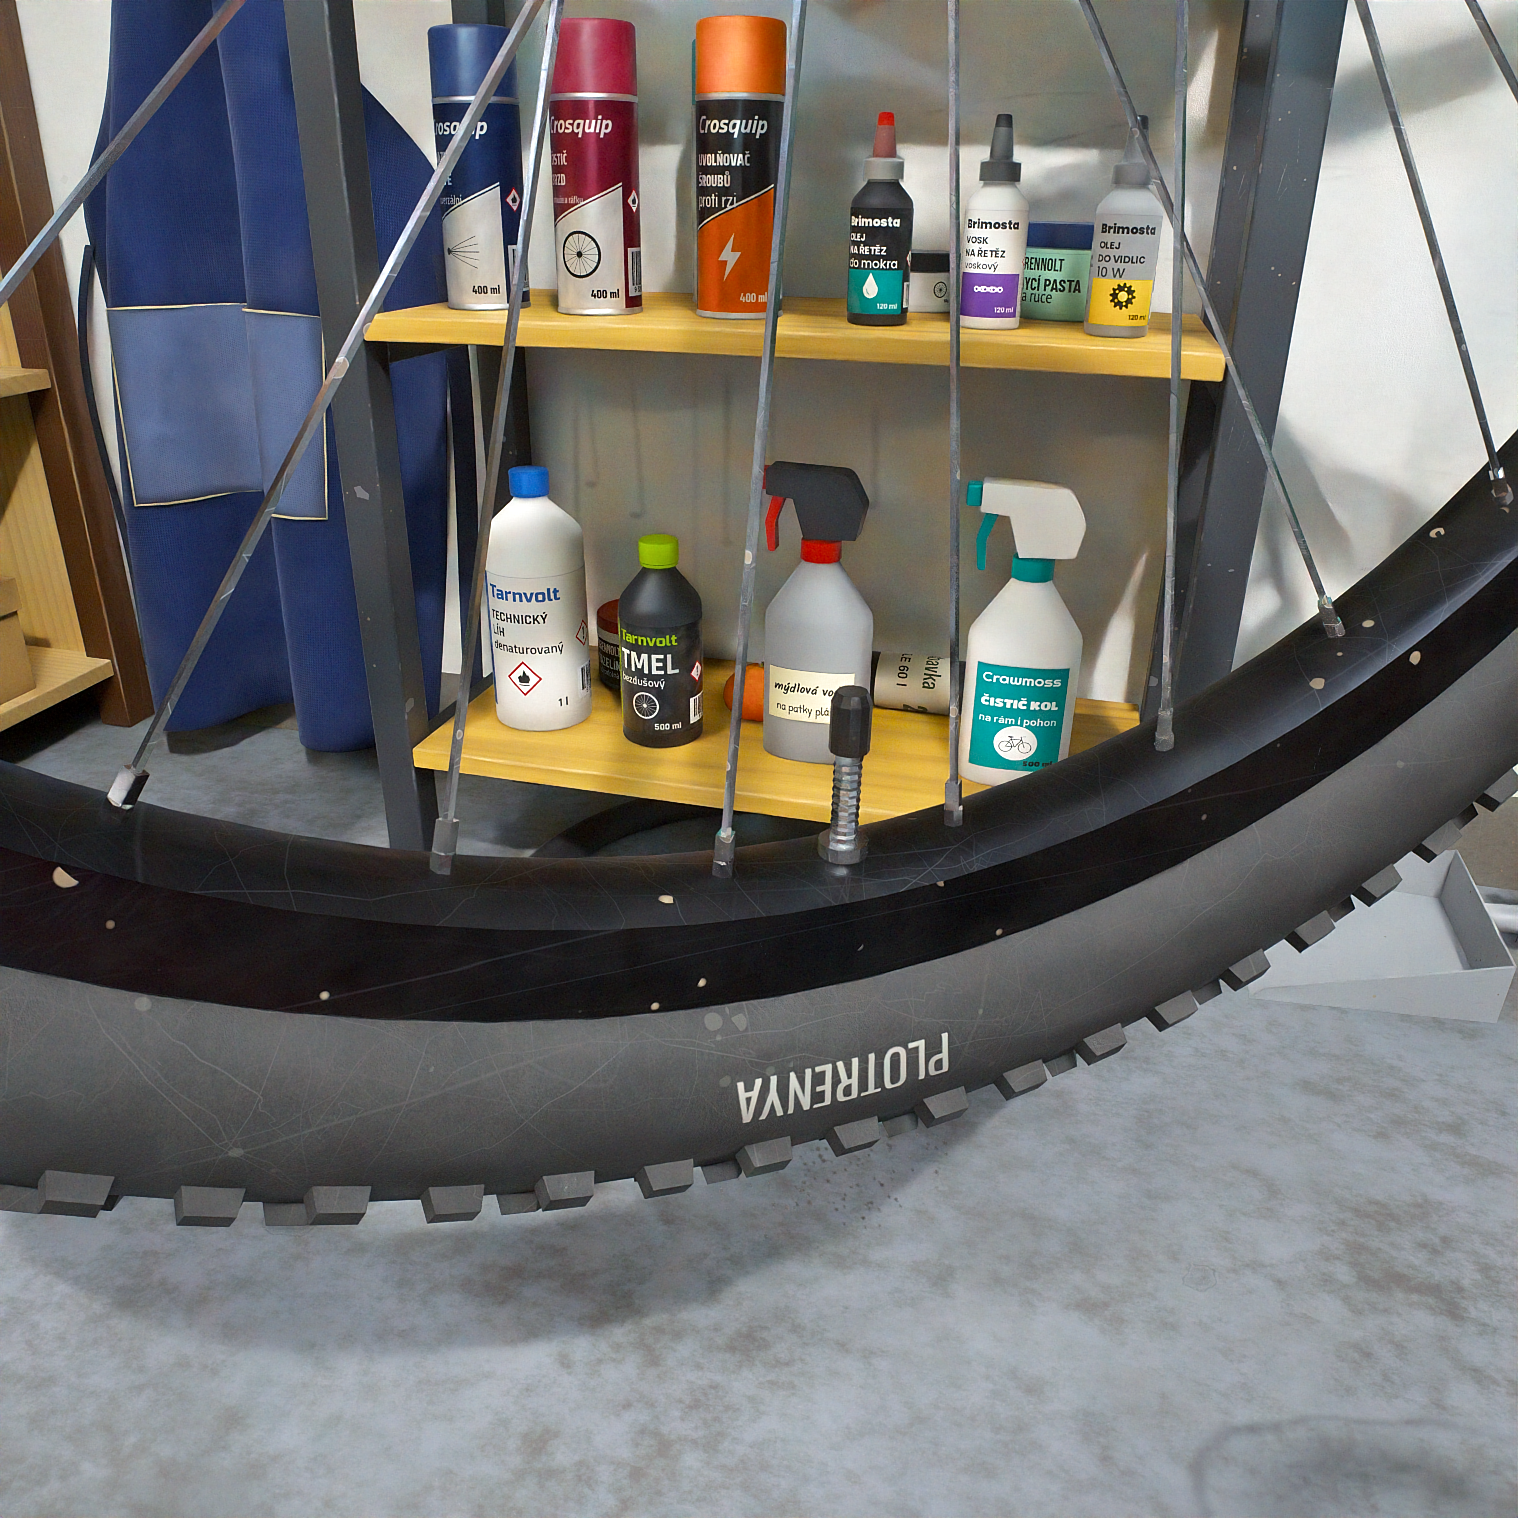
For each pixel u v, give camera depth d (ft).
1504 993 3.163
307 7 2.675
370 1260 2.456
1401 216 3.152
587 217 2.881
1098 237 2.648
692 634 3.377
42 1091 0.575
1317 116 2.282
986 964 0.829
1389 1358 2.263
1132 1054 3.085
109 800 0.602
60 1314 2.309
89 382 4.287
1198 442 3.351
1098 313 2.696
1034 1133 2.823
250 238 3.712
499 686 3.561
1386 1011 3.248
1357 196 3.159
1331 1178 2.693
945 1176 2.697
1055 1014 0.848
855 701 0.757
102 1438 2.076
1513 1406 2.163
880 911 0.789
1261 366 2.494
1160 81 3.167
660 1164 0.764
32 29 3.889
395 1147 0.668
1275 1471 2.057
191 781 4.409
